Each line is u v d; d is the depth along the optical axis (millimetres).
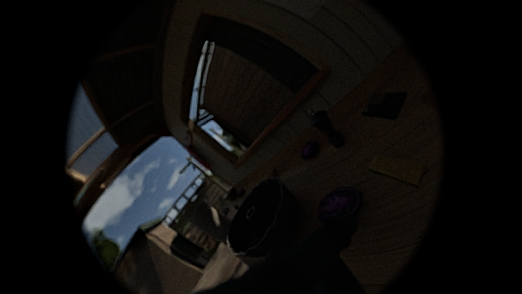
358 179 161
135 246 990
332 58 228
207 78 1262
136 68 405
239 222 353
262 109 1291
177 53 395
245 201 402
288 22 195
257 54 397
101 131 348
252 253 164
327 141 353
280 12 172
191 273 1409
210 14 235
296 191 332
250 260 233
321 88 320
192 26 262
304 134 459
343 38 158
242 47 389
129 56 259
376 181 119
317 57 252
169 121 927
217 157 926
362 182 148
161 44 352
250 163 782
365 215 104
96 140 307
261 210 282
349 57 196
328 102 341
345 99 288
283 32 230
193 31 282
